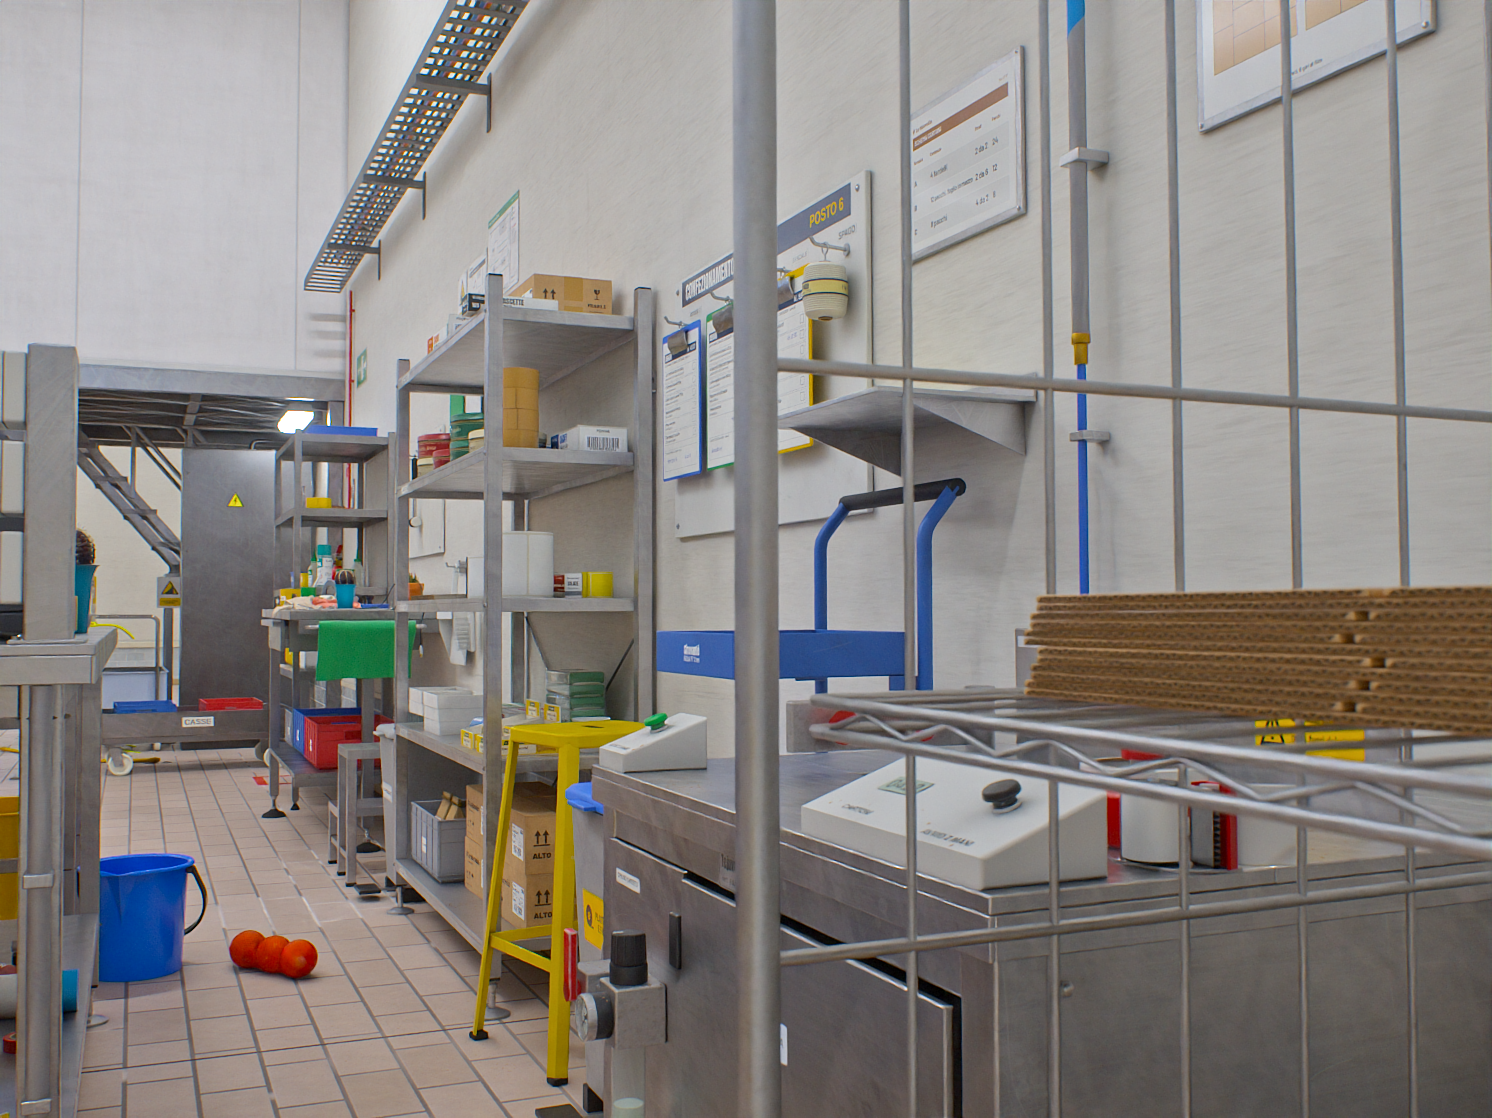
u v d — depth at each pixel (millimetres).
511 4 4255
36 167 7618
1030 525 1918
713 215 2989
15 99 7588
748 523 700
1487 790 342
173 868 3435
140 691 8877
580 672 3438
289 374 8101
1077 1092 896
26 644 1381
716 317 2806
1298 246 1479
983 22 2039
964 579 2069
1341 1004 987
